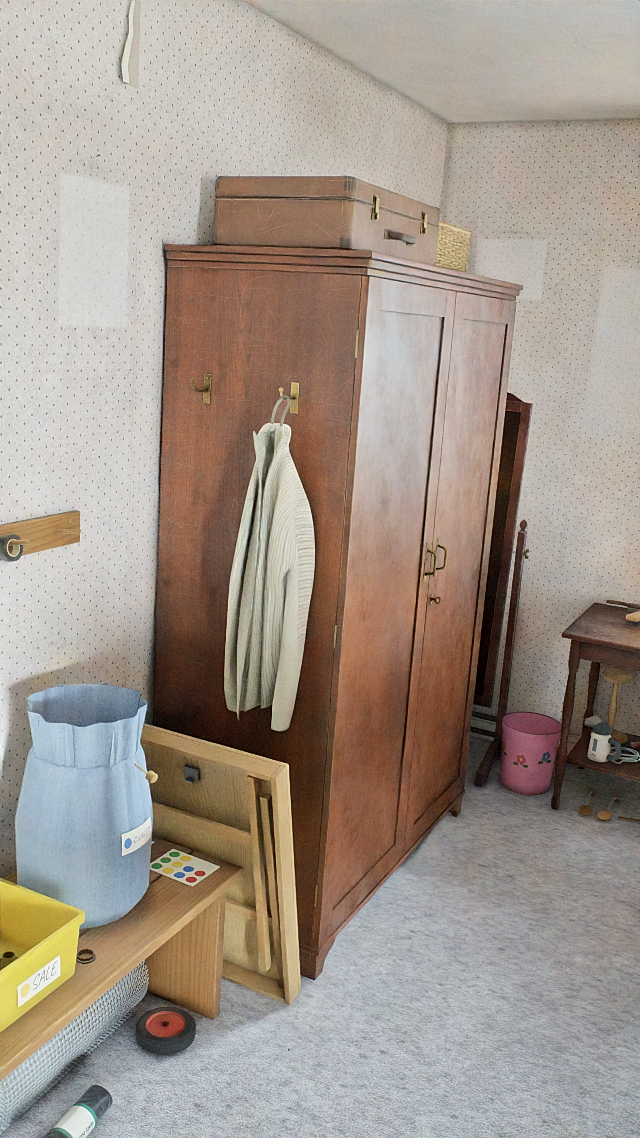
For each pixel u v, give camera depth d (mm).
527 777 4062
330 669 2641
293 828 2782
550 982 2903
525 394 4282
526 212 4151
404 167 3906
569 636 3790
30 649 2456
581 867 3551
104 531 2635
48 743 2203
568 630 3834
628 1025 2743
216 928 2589
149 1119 2311
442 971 2919
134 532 2751
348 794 2846
